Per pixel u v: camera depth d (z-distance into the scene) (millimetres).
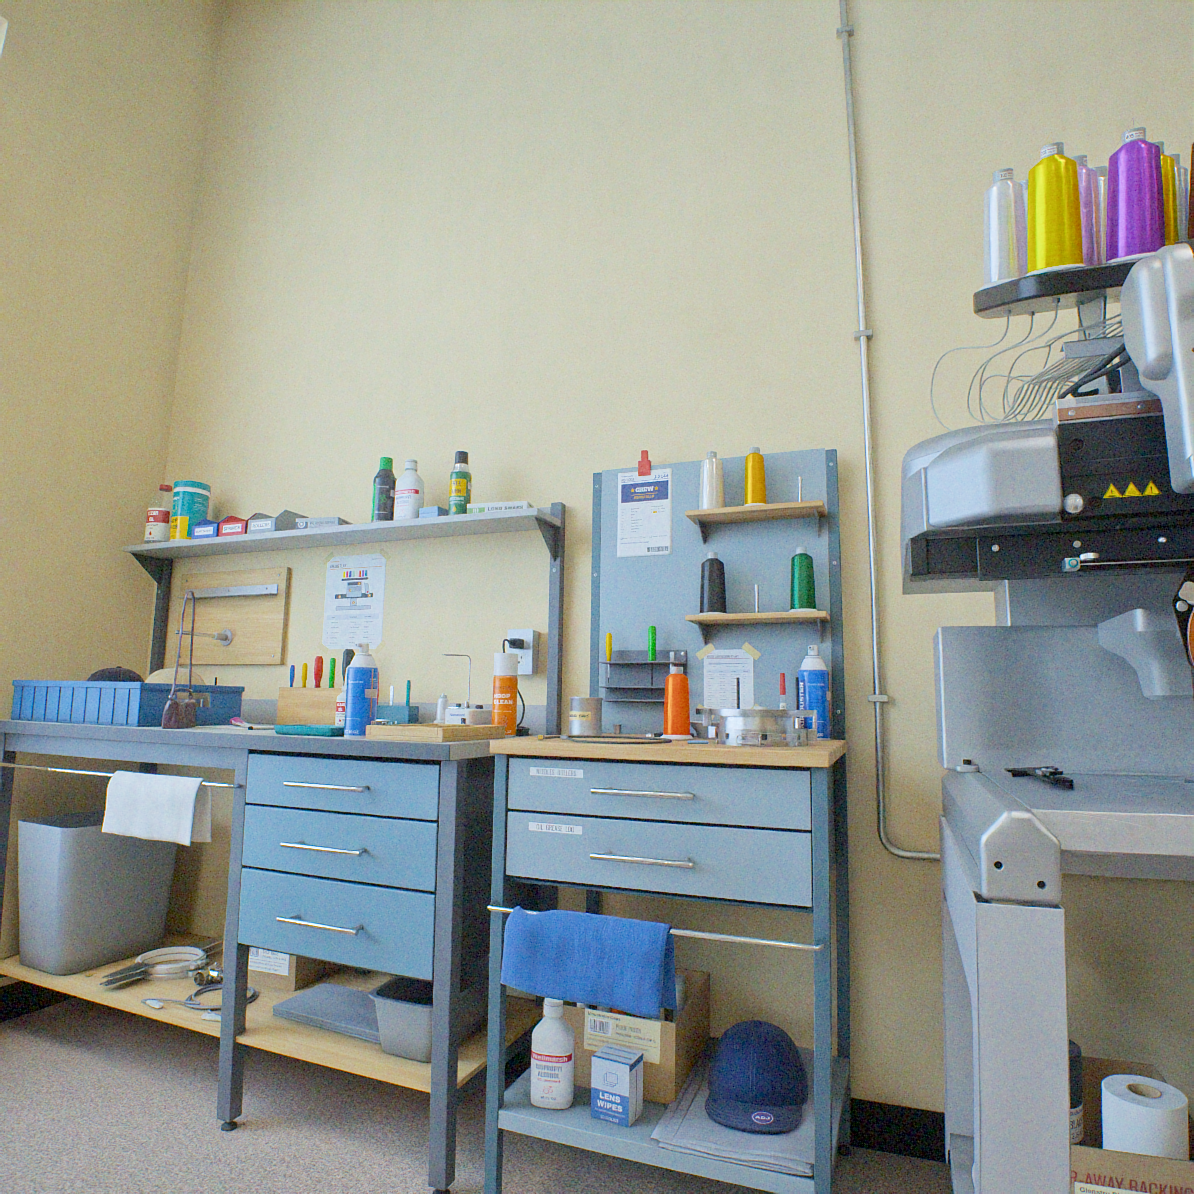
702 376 1929
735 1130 1265
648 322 2007
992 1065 711
